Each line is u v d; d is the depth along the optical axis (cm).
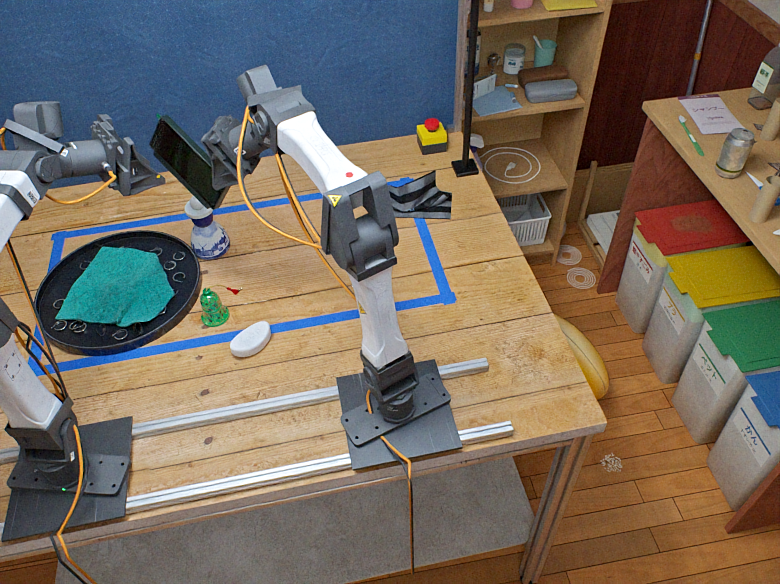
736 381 183.1
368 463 111.3
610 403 222.9
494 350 130.1
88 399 125.8
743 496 188.3
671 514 195.5
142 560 169.1
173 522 114.5
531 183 238.8
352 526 173.1
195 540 172.2
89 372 130.3
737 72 220.1
